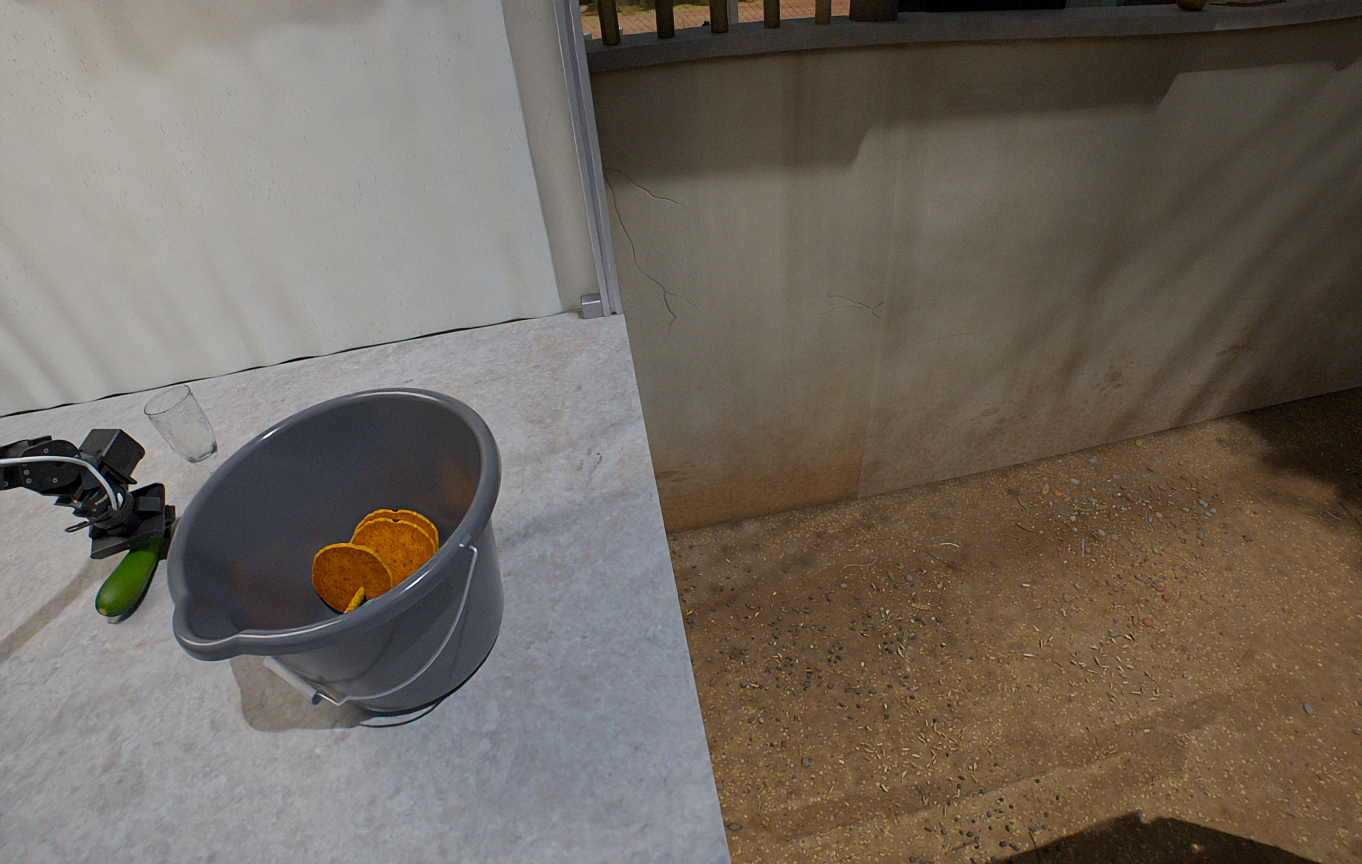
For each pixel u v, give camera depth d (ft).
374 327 4.181
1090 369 5.926
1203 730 4.200
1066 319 5.478
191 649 1.522
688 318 4.882
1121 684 4.579
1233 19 3.910
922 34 3.753
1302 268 5.568
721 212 4.397
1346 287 5.837
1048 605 5.239
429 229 3.852
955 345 5.457
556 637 2.390
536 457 3.209
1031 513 6.054
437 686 2.095
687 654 2.290
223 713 2.181
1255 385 6.574
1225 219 5.055
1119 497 6.073
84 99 3.003
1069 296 5.320
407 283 4.041
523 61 3.344
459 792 1.935
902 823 4.041
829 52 3.819
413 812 1.886
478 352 4.040
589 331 4.108
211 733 2.117
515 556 2.720
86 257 3.512
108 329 3.814
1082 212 4.806
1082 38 3.934
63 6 2.757
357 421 2.409
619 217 4.306
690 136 4.038
